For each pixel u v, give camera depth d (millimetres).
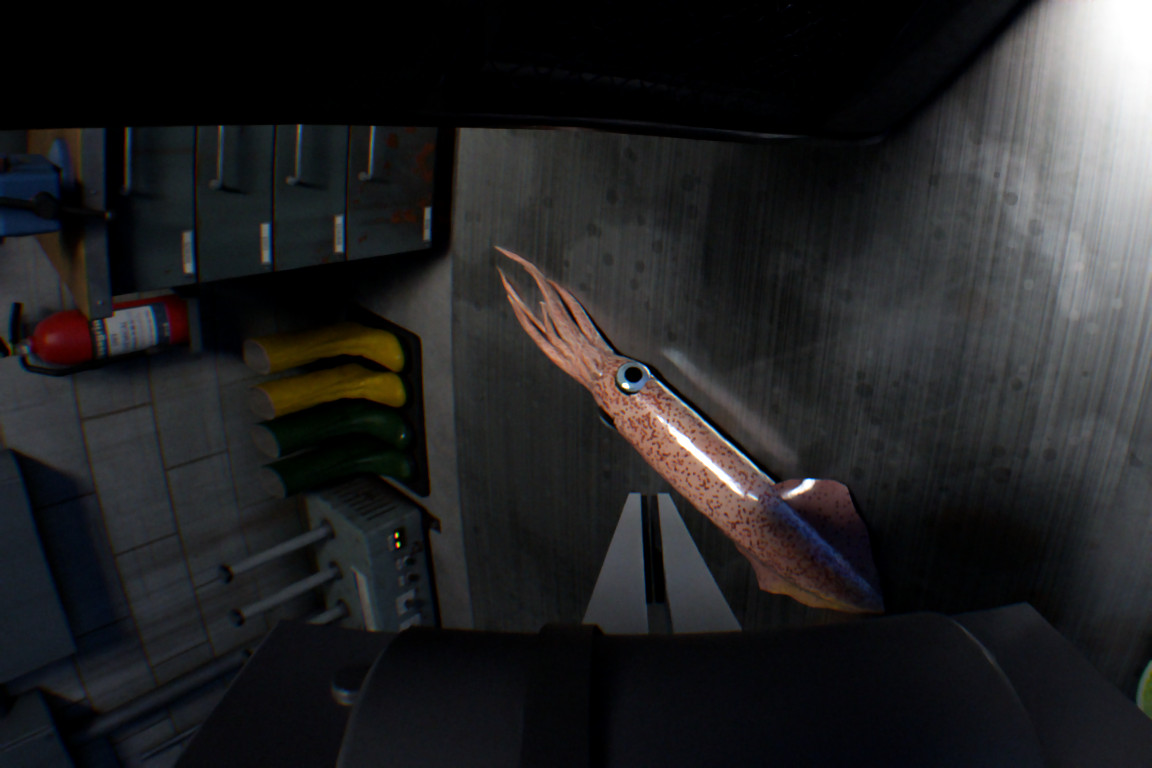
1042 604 240
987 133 241
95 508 1083
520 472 333
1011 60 237
